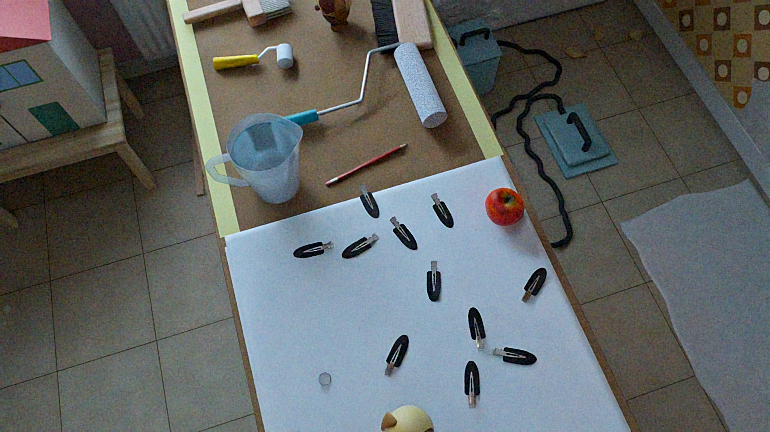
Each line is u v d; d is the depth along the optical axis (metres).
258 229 1.035
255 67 1.194
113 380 1.709
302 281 0.992
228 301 1.808
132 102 2.028
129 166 1.834
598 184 1.965
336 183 1.073
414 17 1.215
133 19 1.875
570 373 0.918
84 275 1.853
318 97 1.159
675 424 1.631
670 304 1.779
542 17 2.272
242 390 1.691
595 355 0.930
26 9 1.419
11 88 1.498
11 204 1.969
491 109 2.105
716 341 1.728
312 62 1.197
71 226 1.929
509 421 0.889
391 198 1.058
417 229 1.030
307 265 1.004
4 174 1.656
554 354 0.931
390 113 1.139
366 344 0.943
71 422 1.660
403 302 0.973
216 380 1.705
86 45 1.732
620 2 2.319
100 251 1.888
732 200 1.929
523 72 2.175
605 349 1.725
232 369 1.718
